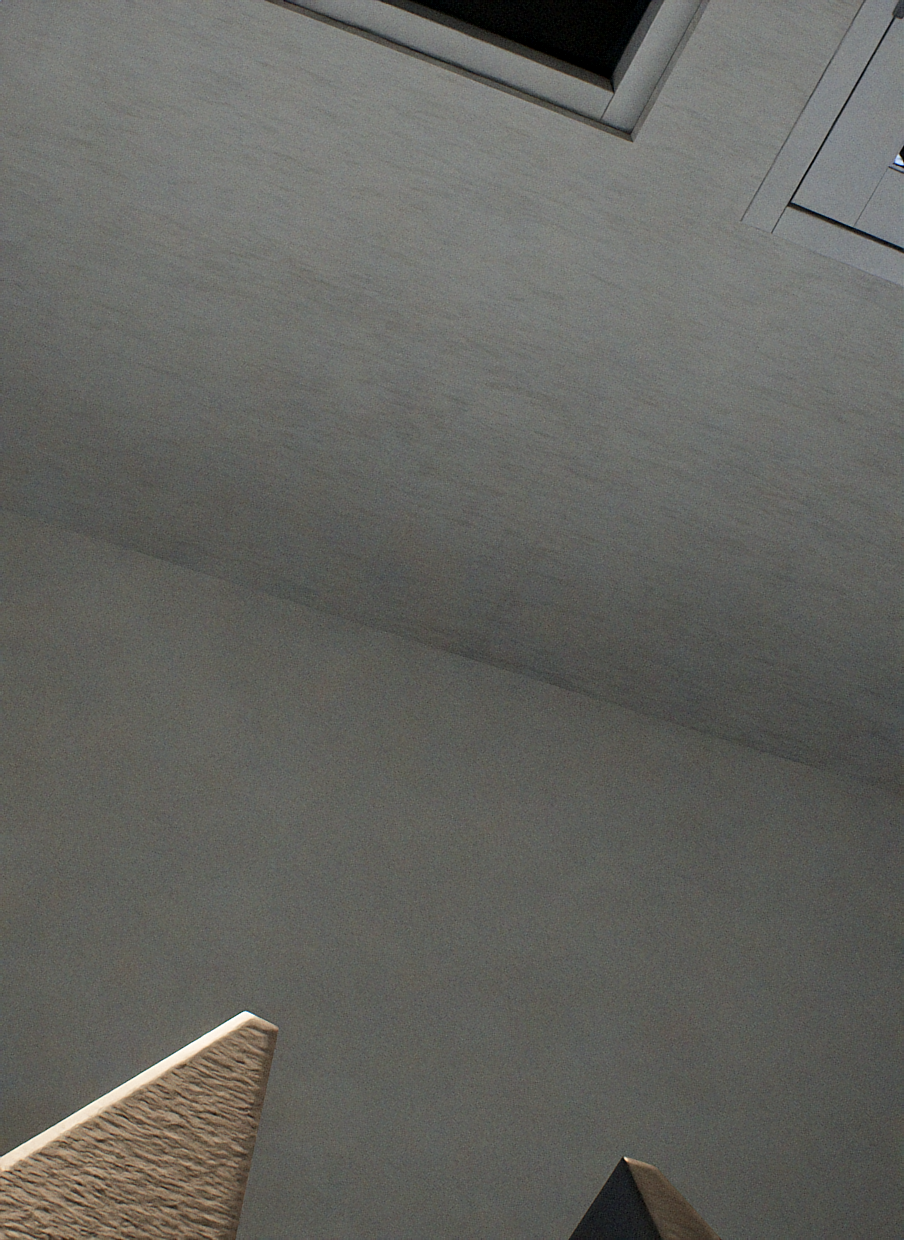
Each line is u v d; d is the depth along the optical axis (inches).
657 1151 112.30
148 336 125.26
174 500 130.31
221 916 112.29
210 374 126.74
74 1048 101.92
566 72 121.34
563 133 121.92
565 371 128.79
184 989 107.54
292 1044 107.75
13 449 127.74
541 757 132.96
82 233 121.96
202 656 127.01
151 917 110.22
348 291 125.15
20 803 112.32
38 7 115.70
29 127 118.78
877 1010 127.98
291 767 123.05
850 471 133.73
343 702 129.17
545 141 122.04
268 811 119.61
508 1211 105.26
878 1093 122.52
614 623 137.20
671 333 128.28
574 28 121.55
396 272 124.88
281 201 122.23
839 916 133.21
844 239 126.26
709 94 121.61
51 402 126.58
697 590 136.65
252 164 121.05
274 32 117.65
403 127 120.88
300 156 121.10
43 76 117.51
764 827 136.84
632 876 128.10
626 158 122.95
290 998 110.01
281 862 117.07
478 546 133.72
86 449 128.20
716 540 135.10
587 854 127.93
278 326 125.74
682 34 120.69
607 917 124.50
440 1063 110.85
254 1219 98.76
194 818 116.83
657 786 135.51
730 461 132.62
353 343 126.69
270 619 132.15
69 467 128.64
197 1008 106.96
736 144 123.15
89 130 119.20
